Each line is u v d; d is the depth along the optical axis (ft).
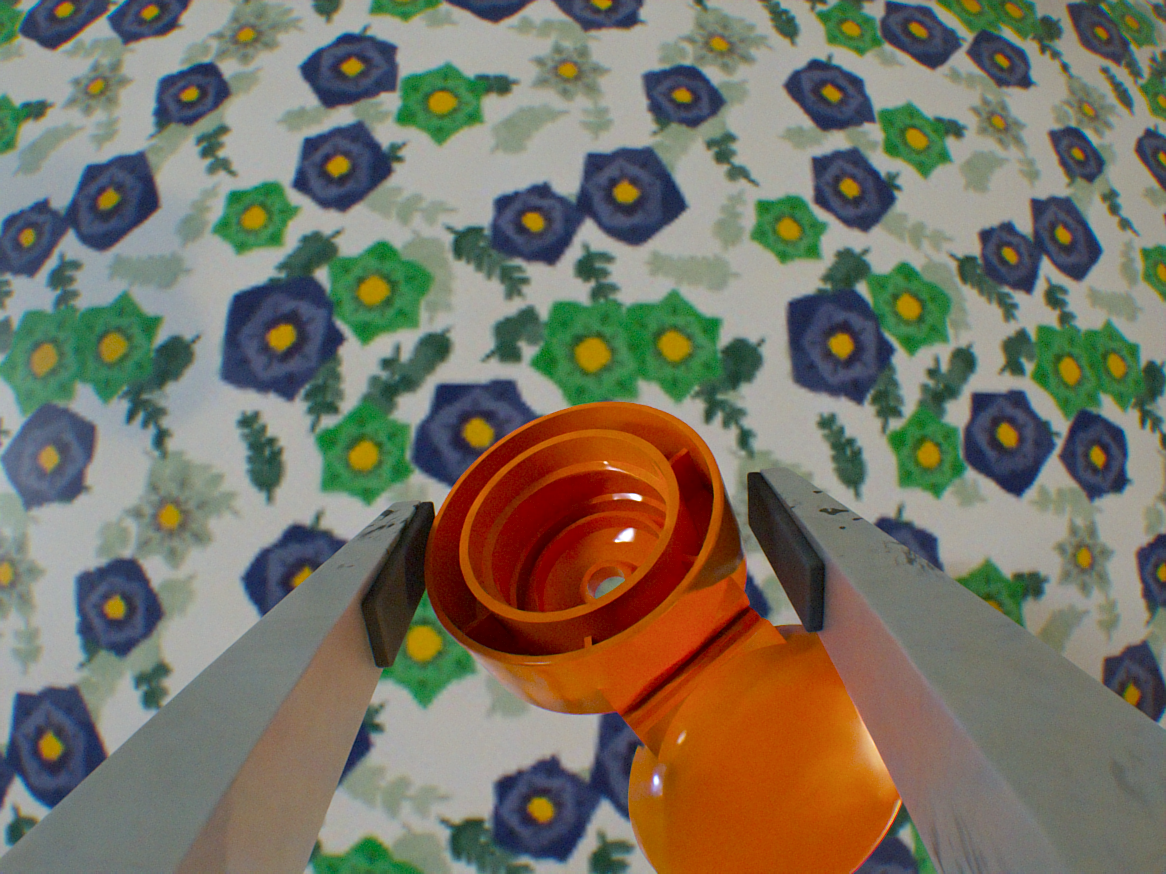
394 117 0.623
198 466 0.537
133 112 0.597
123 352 0.549
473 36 0.653
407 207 0.605
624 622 0.284
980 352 0.640
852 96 0.689
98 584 0.507
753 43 0.689
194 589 0.517
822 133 0.673
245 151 0.600
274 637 0.221
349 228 0.594
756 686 0.274
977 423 0.623
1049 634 0.588
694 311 0.613
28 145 0.578
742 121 0.664
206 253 0.575
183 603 0.513
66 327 0.547
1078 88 0.745
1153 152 0.741
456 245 0.602
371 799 0.500
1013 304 0.657
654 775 0.272
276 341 0.566
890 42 0.716
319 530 0.538
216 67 0.617
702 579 0.271
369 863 0.489
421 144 0.620
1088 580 0.604
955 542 0.596
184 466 0.536
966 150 0.693
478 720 0.522
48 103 0.590
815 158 0.665
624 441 0.328
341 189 0.602
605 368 0.593
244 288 0.573
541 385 0.583
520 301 0.597
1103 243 0.693
